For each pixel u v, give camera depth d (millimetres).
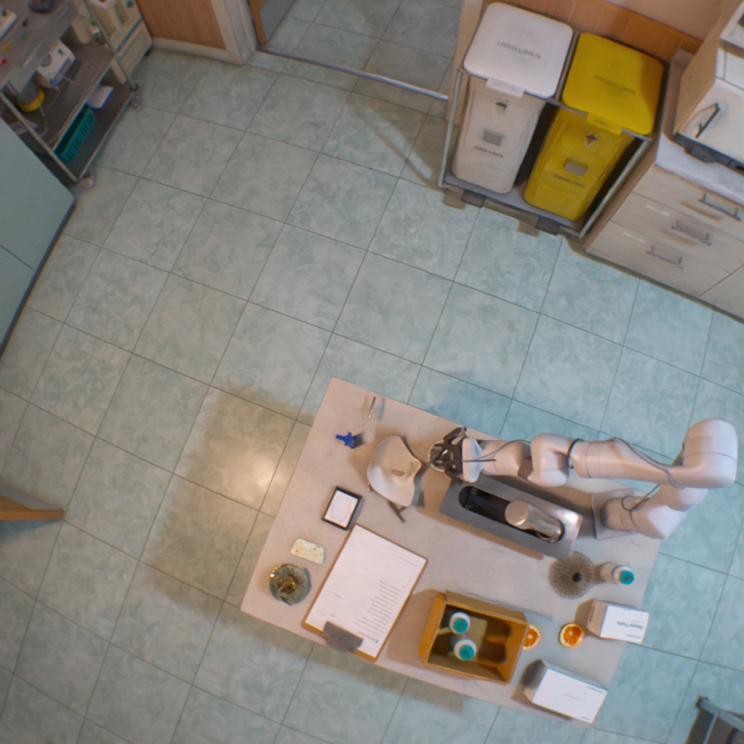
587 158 1995
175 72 2784
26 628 2133
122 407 2368
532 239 2543
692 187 1731
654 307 2470
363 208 2578
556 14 1823
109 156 2663
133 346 2431
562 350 2424
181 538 2243
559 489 1547
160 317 2461
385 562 1501
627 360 2413
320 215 2570
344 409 1601
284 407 2369
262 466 2313
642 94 1712
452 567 1501
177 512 2267
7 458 2311
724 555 2209
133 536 2242
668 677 2091
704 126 1484
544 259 2521
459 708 2082
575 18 1805
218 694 2092
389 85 2743
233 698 2089
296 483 1554
